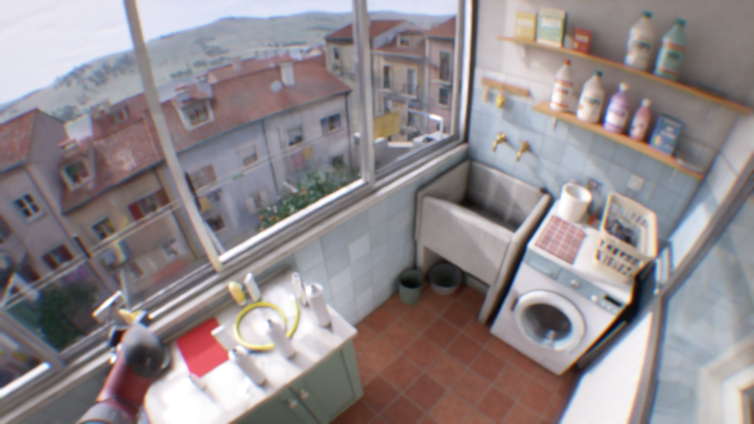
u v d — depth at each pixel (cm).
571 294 123.2
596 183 140.4
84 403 70.0
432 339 185.3
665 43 73.6
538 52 132.4
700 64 71.5
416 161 176.6
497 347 174.9
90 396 71.7
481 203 210.3
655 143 97.2
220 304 109.0
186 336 95.6
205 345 93.4
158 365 43.0
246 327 101.5
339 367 112.8
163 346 89.9
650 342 75.5
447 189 193.4
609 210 129.6
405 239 193.0
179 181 82.6
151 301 92.3
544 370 155.3
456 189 203.5
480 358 170.1
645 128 99.5
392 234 178.9
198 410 73.0
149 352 41.8
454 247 171.8
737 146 63.6
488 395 148.8
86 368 69.2
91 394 71.9
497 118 173.7
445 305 206.8
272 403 89.9
